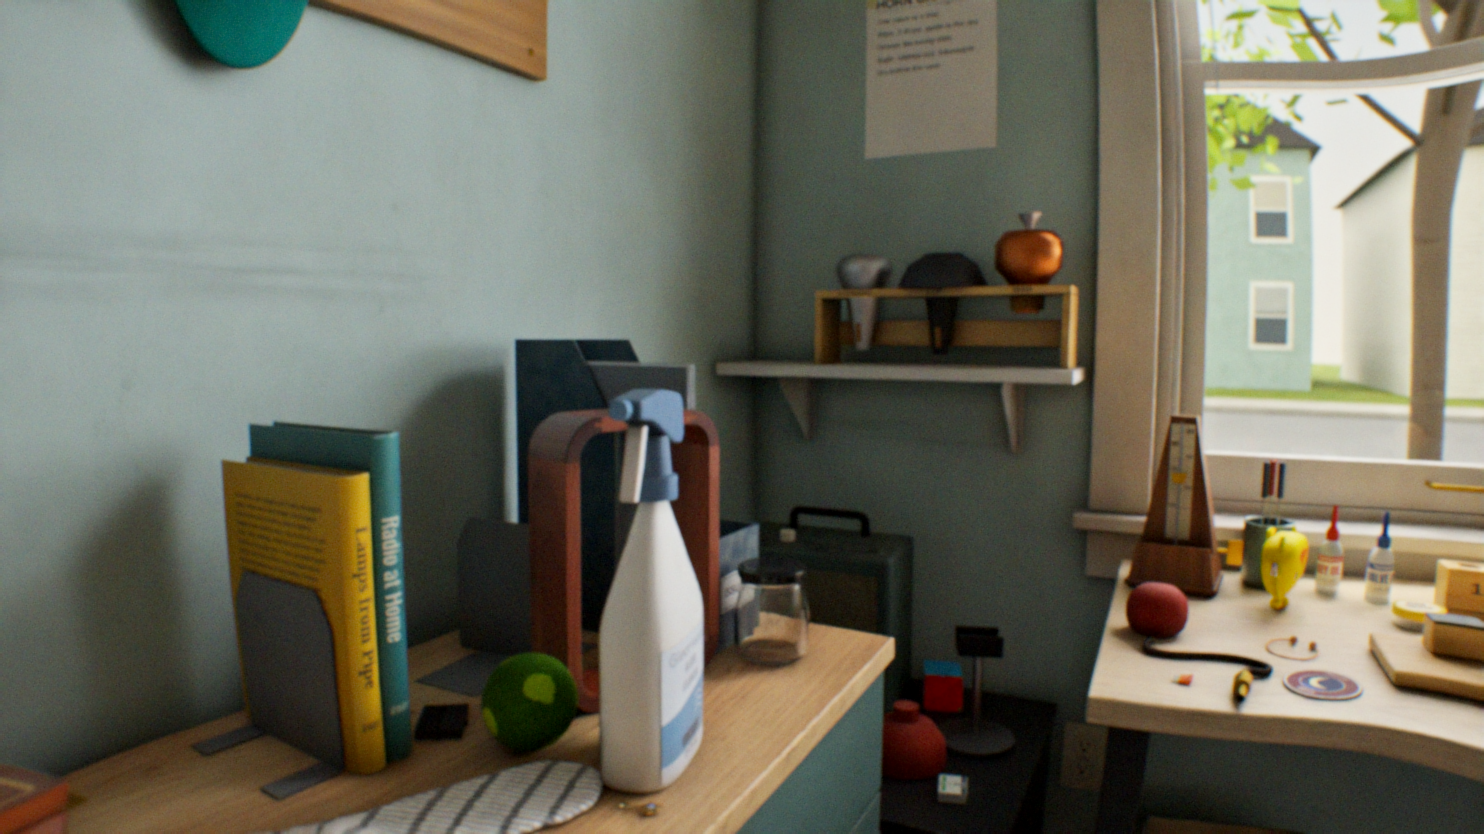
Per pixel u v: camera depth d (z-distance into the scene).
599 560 0.853
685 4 1.268
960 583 1.387
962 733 1.163
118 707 0.572
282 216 0.705
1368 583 0.958
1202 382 1.257
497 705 0.587
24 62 0.510
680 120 1.270
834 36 1.423
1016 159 1.302
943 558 1.398
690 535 0.768
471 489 0.920
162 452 0.615
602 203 1.107
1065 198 1.273
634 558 0.562
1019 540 1.339
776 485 1.531
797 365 1.311
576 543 0.652
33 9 0.515
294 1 0.658
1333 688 0.711
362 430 0.599
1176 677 0.780
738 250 1.454
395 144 0.809
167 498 0.619
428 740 0.621
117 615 0.575
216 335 0.655
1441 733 0.624
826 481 1.485
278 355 0.709
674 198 1.264
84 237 0.544
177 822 0.468
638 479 0.545
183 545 0.632
